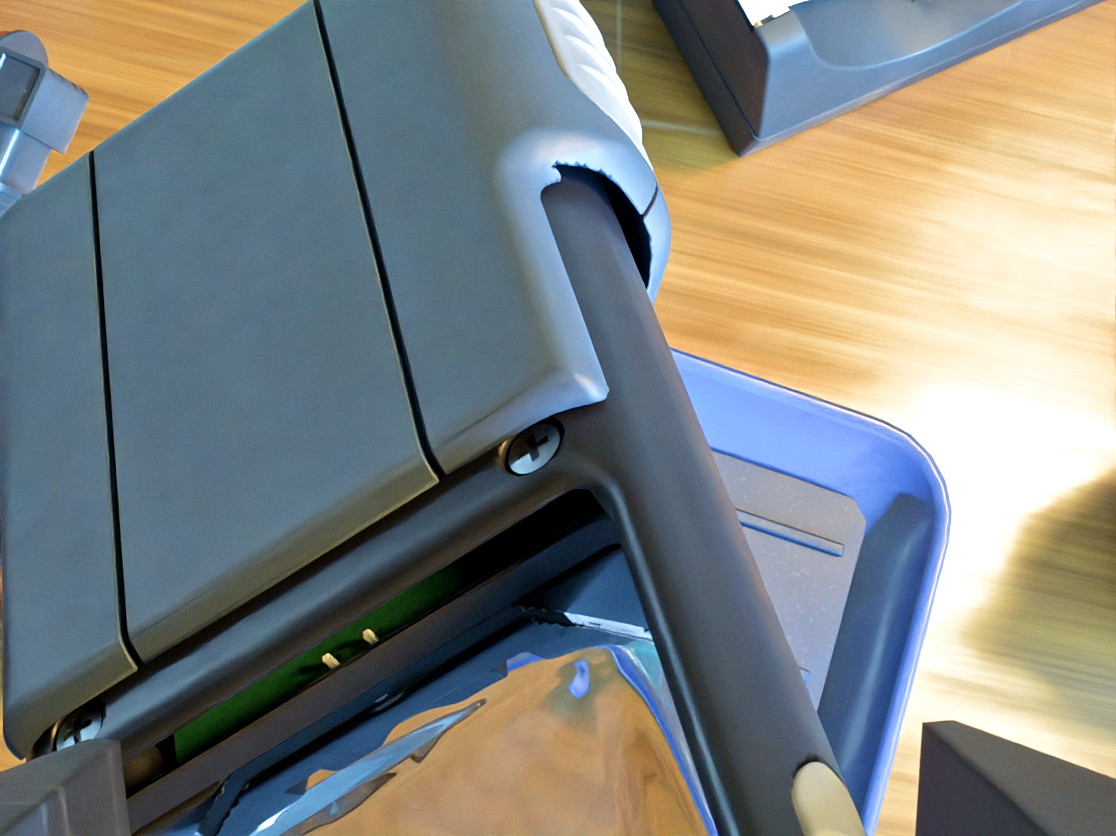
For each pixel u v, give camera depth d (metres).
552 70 0.125
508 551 0.108
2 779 0.091
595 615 0.108
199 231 0.130
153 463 0.117
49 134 0.461
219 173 0.133
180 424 0.118
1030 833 0.082
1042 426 0.503
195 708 0.106
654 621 0.094
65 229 0.139
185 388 0.120
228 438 0.115
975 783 0.090
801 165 0.507
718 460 0.484
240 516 0.110
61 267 0.136
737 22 0.449
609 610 0.108
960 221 0.510
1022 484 0.500
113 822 0.097
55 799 0.089
